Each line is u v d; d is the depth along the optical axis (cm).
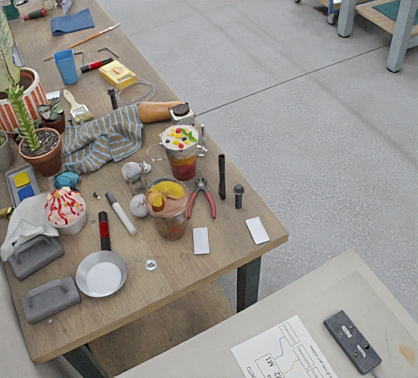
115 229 97.5
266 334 80.6
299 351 77.9
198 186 103.6
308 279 88.1
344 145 234.4
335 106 257.0
